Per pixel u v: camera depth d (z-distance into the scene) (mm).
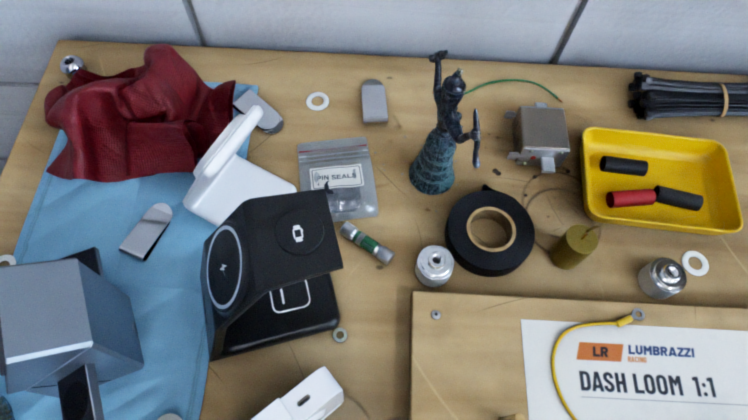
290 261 317
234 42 575
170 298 438
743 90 522
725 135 526
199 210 463
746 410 390
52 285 335
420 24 538
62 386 357
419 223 475
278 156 505
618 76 558
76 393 351
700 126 530
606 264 460
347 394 408
